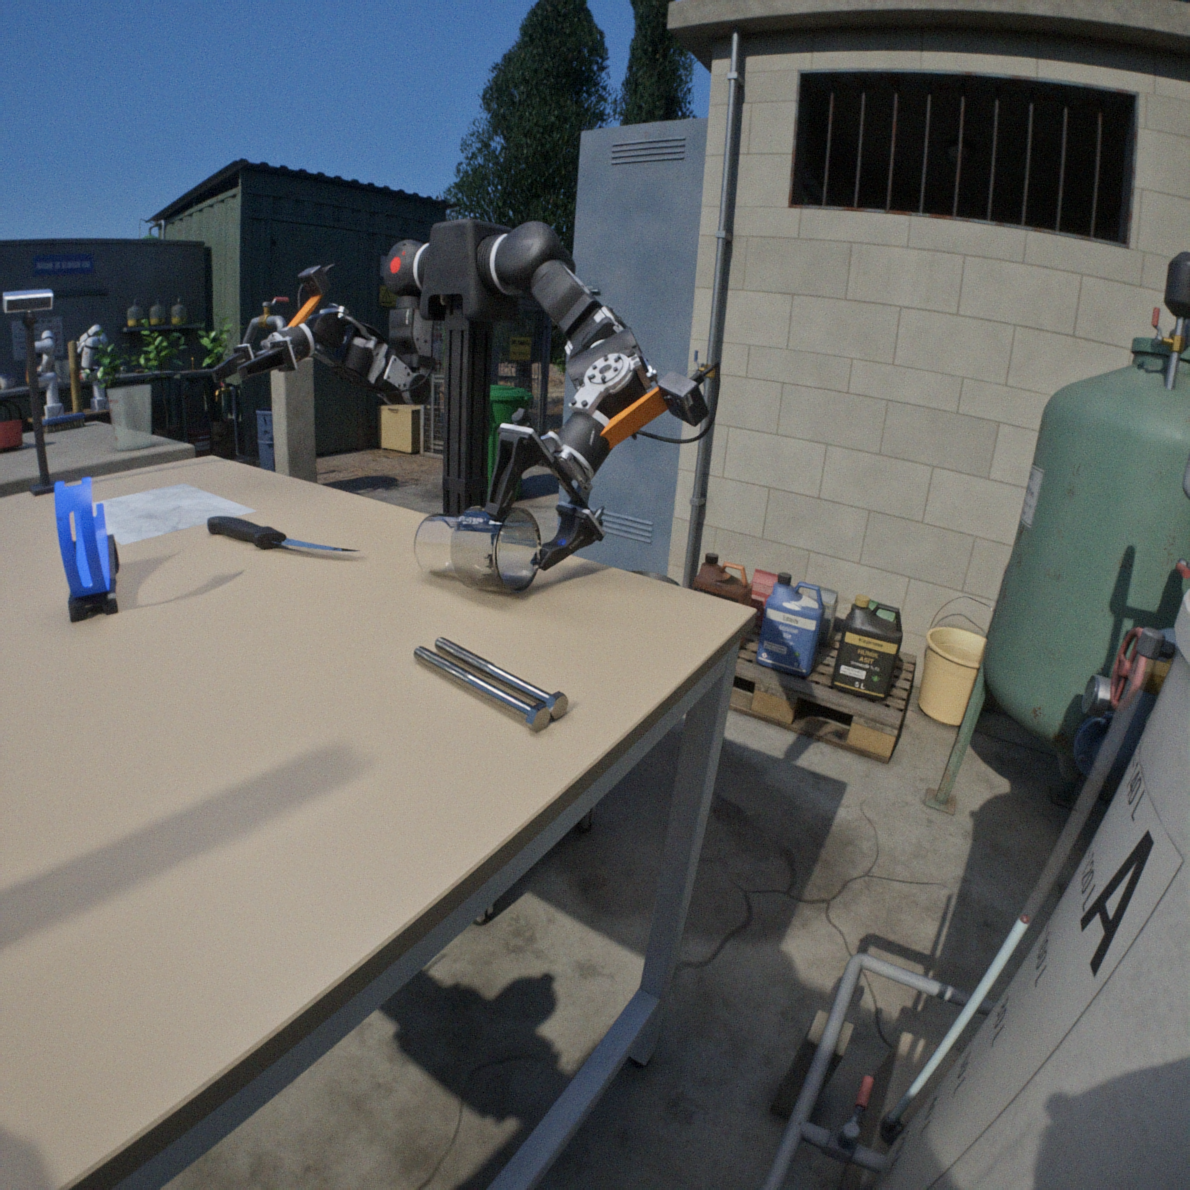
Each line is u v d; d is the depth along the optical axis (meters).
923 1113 0.563
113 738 0.346
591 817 1.451
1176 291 0.862
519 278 0.895
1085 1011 0.332
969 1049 0.527
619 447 2.889
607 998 1.039
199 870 0.266
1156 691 0.733
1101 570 1.042
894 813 1.557
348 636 0.516
